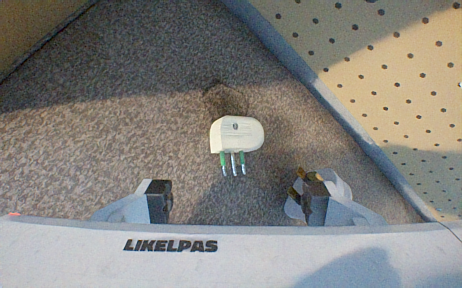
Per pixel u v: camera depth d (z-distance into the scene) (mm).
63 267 71
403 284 65
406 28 205
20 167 138
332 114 351
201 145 207
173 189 186
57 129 153
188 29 226
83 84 168
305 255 77
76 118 161
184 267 73
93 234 85
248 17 290
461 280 63
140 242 81
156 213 128
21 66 149
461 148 269
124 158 172
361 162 332
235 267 73
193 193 194
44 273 68
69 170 152
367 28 221
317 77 314
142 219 125
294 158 263
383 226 88
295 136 271
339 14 222
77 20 174
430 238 80
